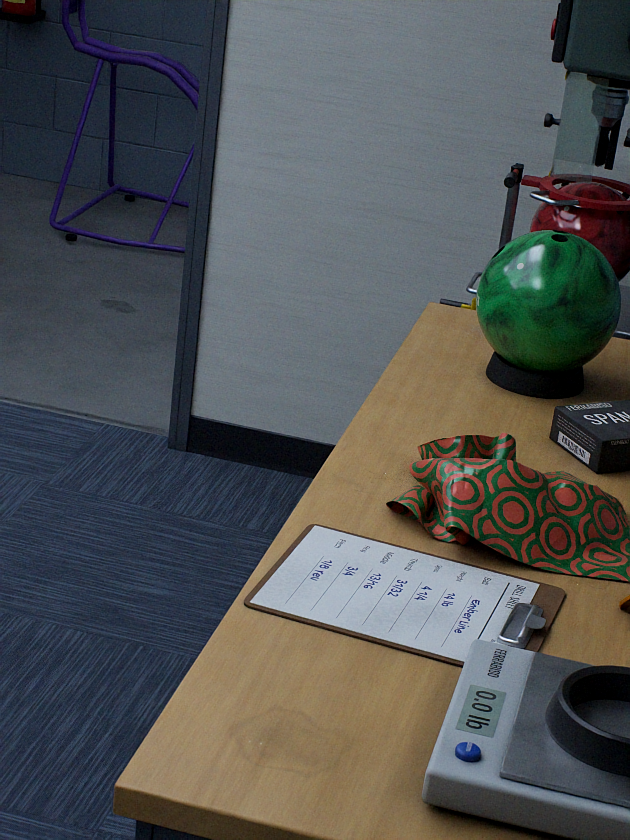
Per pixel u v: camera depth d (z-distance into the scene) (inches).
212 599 145.57
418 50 152.70
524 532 80.12
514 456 84.32
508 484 80.91
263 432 170.01
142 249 231.79
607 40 120.10
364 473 87.55
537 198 125.02
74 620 139.74
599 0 119.27
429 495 83.09
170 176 251.88
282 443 169.90
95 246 230.70
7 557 148.22
